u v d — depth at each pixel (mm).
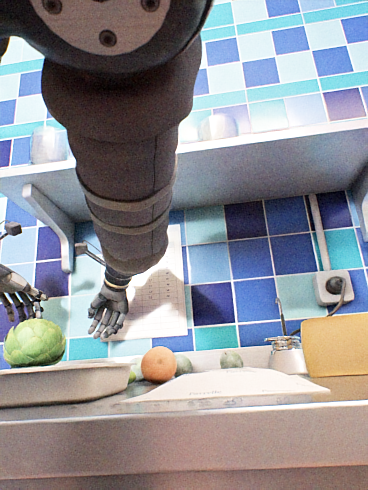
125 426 257
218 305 870
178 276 902
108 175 266
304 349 525
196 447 247
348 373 499
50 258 973
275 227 914
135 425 257
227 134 1023
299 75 1055
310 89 1034
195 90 1090
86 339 887
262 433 244
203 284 892
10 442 265
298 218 913
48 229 1003
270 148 714
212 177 810
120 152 238
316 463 235
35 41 167
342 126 677
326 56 1064
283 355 645
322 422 241
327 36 1087
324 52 1069
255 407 251
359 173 841
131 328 875
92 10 153
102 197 296
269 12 1150
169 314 874
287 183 864
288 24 1123
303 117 1007
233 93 1067
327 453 235
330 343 518
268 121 1018
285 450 239
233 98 1061
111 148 234
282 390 325
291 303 848
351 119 984
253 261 893
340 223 894
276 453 239
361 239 874
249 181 841
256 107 1039
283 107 1027
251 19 1151
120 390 502
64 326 906
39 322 655
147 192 298
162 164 277
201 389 346
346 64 1045
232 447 244
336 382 402
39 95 1170
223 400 303
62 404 378
